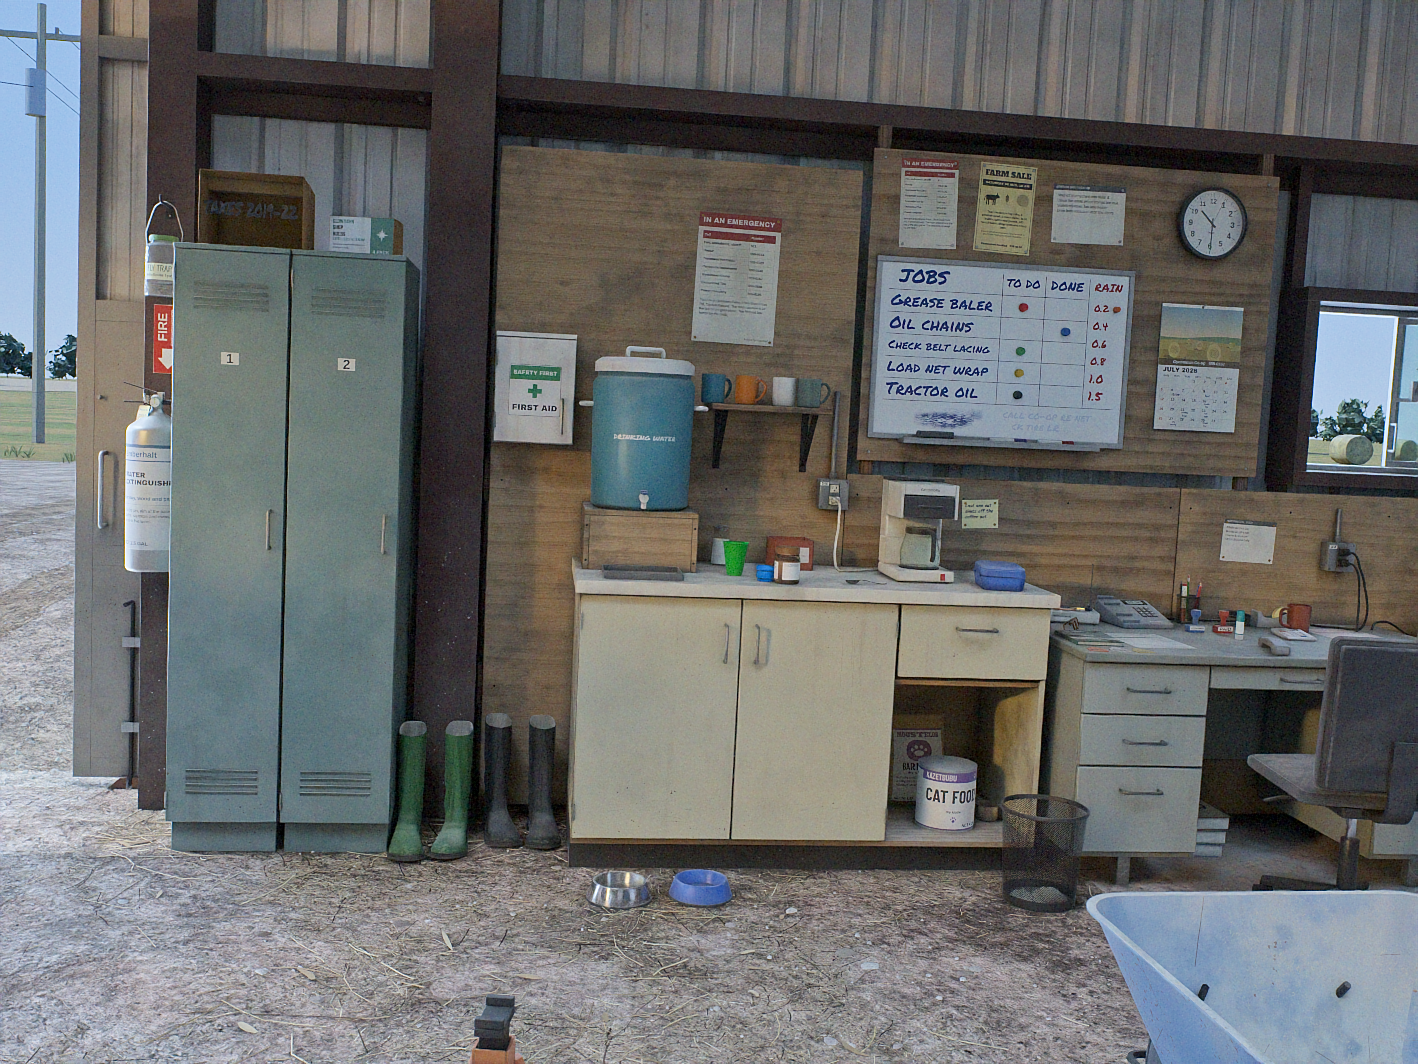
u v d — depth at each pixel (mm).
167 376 4457
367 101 4641
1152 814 4202
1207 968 2327
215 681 4113
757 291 4642
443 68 4378
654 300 4605
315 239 4666
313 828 4226
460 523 4511
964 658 4234
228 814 4152
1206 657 4157
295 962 3414
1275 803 4868
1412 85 5078
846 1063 3024
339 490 4106
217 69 4392
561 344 4461
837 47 4816
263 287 4026
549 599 4652
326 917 3715
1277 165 5007
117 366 4698
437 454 4482
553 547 4638
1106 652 4124
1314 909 2388
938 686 4828
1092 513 4852
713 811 4182
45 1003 3125
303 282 4041
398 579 4198
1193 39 4965
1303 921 2378
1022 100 4911
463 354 4464
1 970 3287
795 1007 3296
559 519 4632
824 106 4630
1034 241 4745
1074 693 4210
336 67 4434
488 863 4207
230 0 4566
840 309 4682
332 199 4661
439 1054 2974
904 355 4717
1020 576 4262
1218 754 4957
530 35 4721
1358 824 4377
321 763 4172
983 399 4764
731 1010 3262
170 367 4454
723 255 4617
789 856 4286
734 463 4686
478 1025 2264
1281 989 2337
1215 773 4995
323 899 3845
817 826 4226
